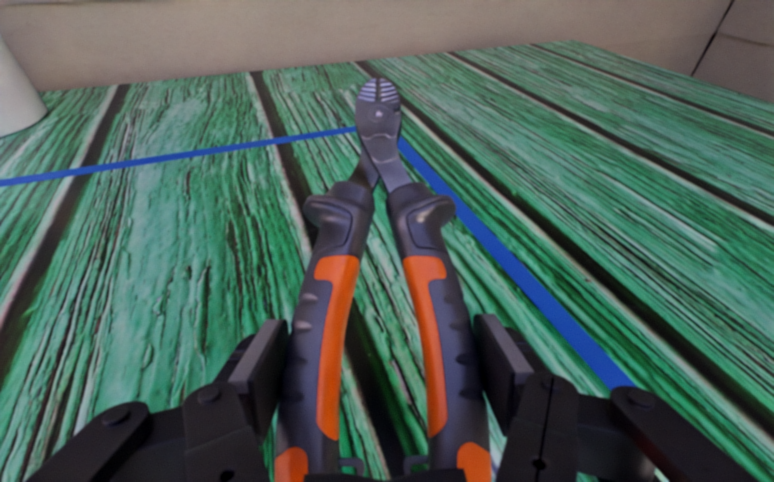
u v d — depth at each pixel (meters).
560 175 0.381
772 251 0.295
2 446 0.181
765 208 0.340
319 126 0.467
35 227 0.309
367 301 0.252
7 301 0.249
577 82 0.607
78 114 0.488
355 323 0.238
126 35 0.608
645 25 1.008
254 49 0.690
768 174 0.387
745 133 0.463
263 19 0.667
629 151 0.423
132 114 0.490
